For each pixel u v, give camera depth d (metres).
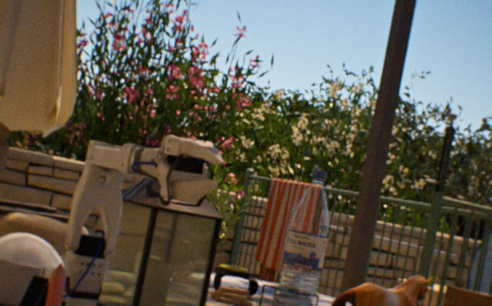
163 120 8.689
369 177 3.394
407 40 3.430
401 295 1.625
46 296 1.078
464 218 11.953
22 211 4.854
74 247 1.182
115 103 9.041
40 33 4.216
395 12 3.448
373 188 3.399
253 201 7.648
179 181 0.963
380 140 3.401
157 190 1.368
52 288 0.985
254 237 7.286
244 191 7.563
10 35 4.053
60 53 4.174
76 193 1.189
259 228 7.739
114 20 9.140
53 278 0.986
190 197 0.954
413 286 1.651
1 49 4.037
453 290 2.306
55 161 6.927
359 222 3.396
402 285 1.643
